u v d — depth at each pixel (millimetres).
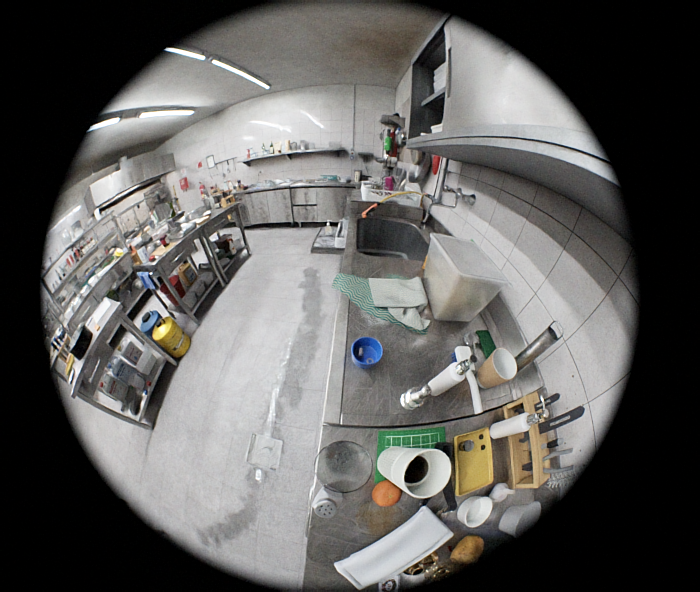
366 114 2040
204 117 1736
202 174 2777
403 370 444
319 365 1314
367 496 207
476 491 155
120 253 1091
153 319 1072
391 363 461
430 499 178
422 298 585
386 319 574
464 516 101
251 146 2423
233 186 3003
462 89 184
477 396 308
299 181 2841
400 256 1439
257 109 1905
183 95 665
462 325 550
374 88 1626
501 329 495
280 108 1952
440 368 439
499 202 494
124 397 564
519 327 406
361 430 328
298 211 2917
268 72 972
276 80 1255
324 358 1360
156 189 2476
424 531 100
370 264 808
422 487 145
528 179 290
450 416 329
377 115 2030
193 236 1313
